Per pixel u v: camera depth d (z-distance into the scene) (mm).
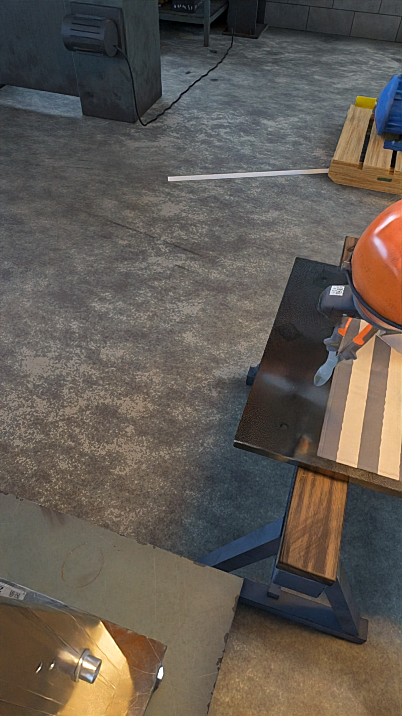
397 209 414
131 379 1767
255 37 4309
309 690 1158
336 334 798
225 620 699
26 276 2135
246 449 877
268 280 2146
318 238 2360
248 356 1851
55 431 1617
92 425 1635
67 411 1670
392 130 2678
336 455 852
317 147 2983
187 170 2770
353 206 2553
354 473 831
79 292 2072
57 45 2962
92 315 1982
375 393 943
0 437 1598
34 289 2080
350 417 905
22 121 3148
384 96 2588
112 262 2210
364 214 2505
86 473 1519
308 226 2425
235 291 2094
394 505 1467
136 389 1738
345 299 634
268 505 1460
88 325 1944
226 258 2244
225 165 2816
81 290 2081
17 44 3042
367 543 1390
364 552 1374
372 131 2841
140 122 3069
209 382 1765
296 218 2470
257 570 1336
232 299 2060
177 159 2853
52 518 793
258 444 865
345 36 4416
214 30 4463
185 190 2628
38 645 294
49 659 320
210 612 705
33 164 2784
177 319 1975
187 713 627
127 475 1517
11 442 1587
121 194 2590
